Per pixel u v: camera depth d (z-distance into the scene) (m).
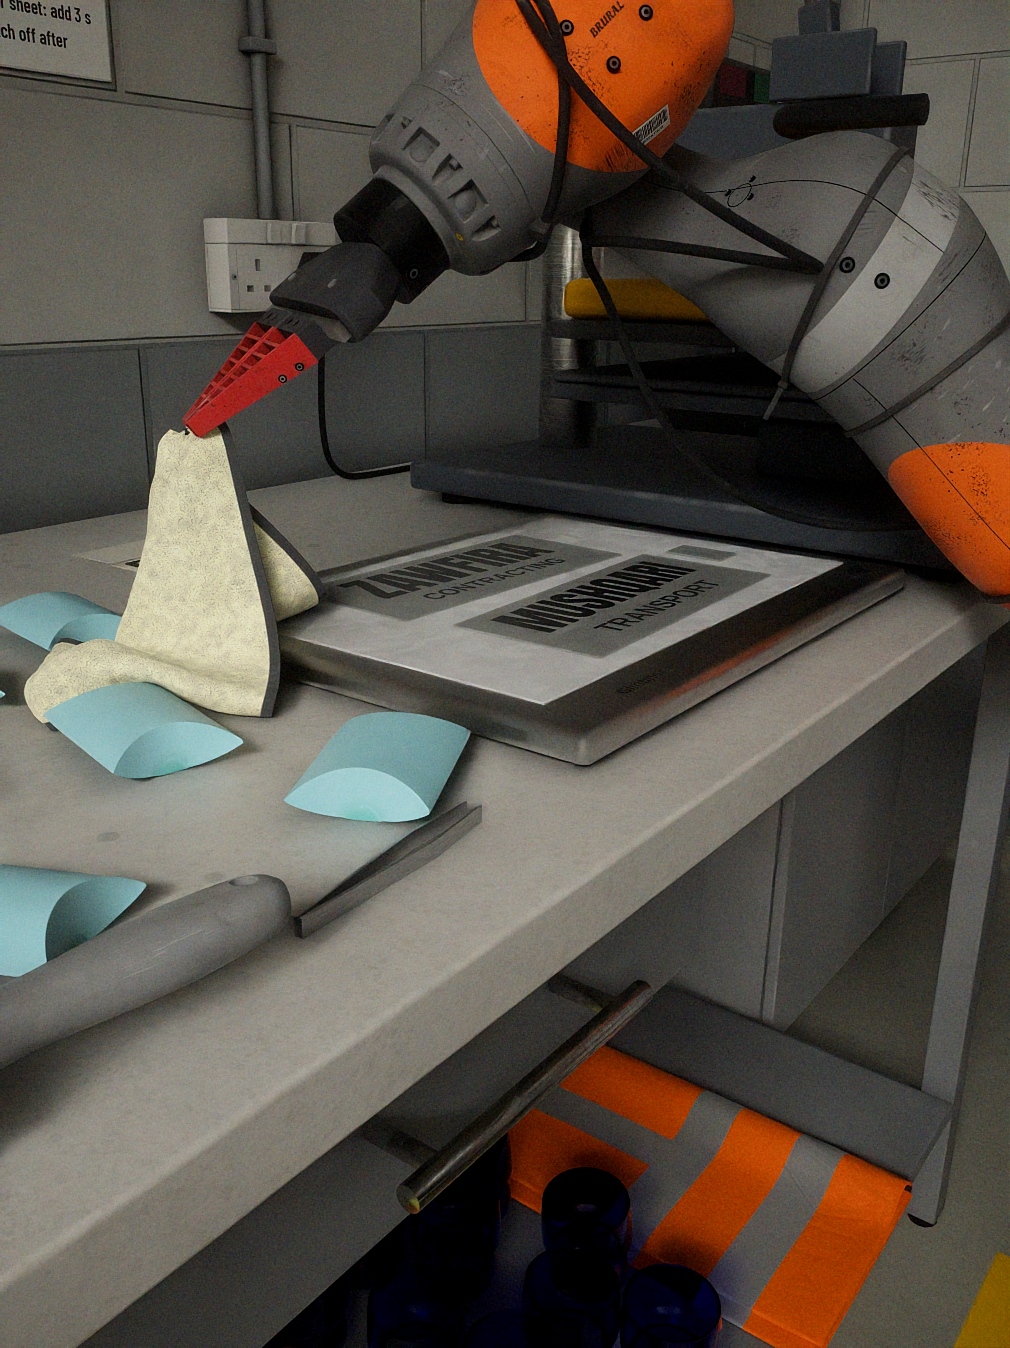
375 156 0.633
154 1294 0.392
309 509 1.135
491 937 0.414
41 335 1.032
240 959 0.399
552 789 0.532
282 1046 0.355
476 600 0.749
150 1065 0.346
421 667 0.623
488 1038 0.530
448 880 0.452
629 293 0.994
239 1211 0.333
